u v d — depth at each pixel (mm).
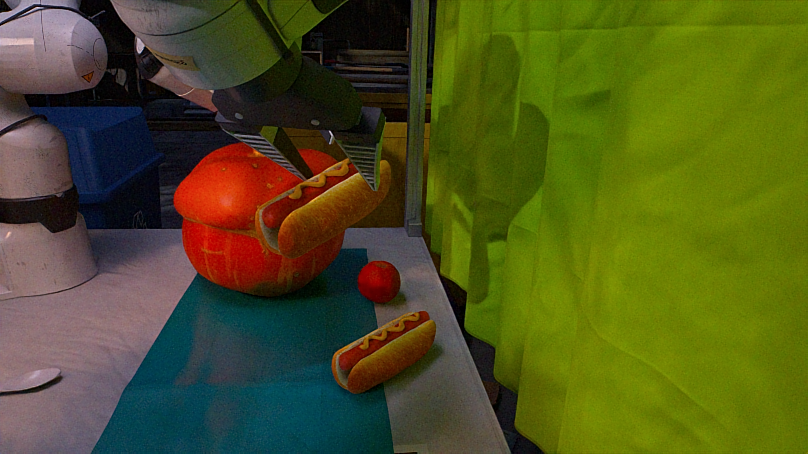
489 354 2047
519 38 583
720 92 261
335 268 929
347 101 368
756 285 247
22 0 743
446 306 810
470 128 791
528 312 522
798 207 221
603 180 362
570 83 433
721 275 267
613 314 342
